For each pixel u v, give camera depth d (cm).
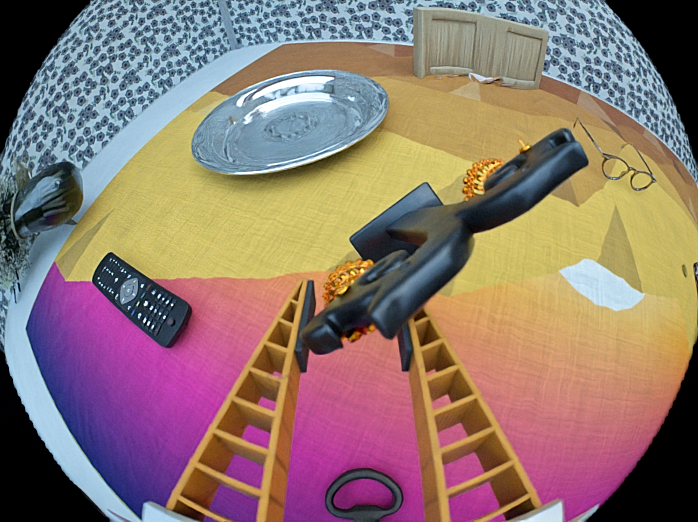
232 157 38.8
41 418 16.0
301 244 28.7
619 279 22.0
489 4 44.7
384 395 20.1
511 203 6.2
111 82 47.5
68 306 27.3
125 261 30.3
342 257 27.4
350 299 7.2
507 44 38.8
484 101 42.4
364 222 29.5
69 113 39.2
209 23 66.8
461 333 22.1
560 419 16.3
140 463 16.6
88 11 22.4
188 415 19.8
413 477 16.2
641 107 38.3
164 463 17.0
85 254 32.4
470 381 6.2
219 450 5.3
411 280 5.8
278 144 39.0
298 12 65.1
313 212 30.9
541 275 23.9
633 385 15.4
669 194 27.6
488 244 26.5
